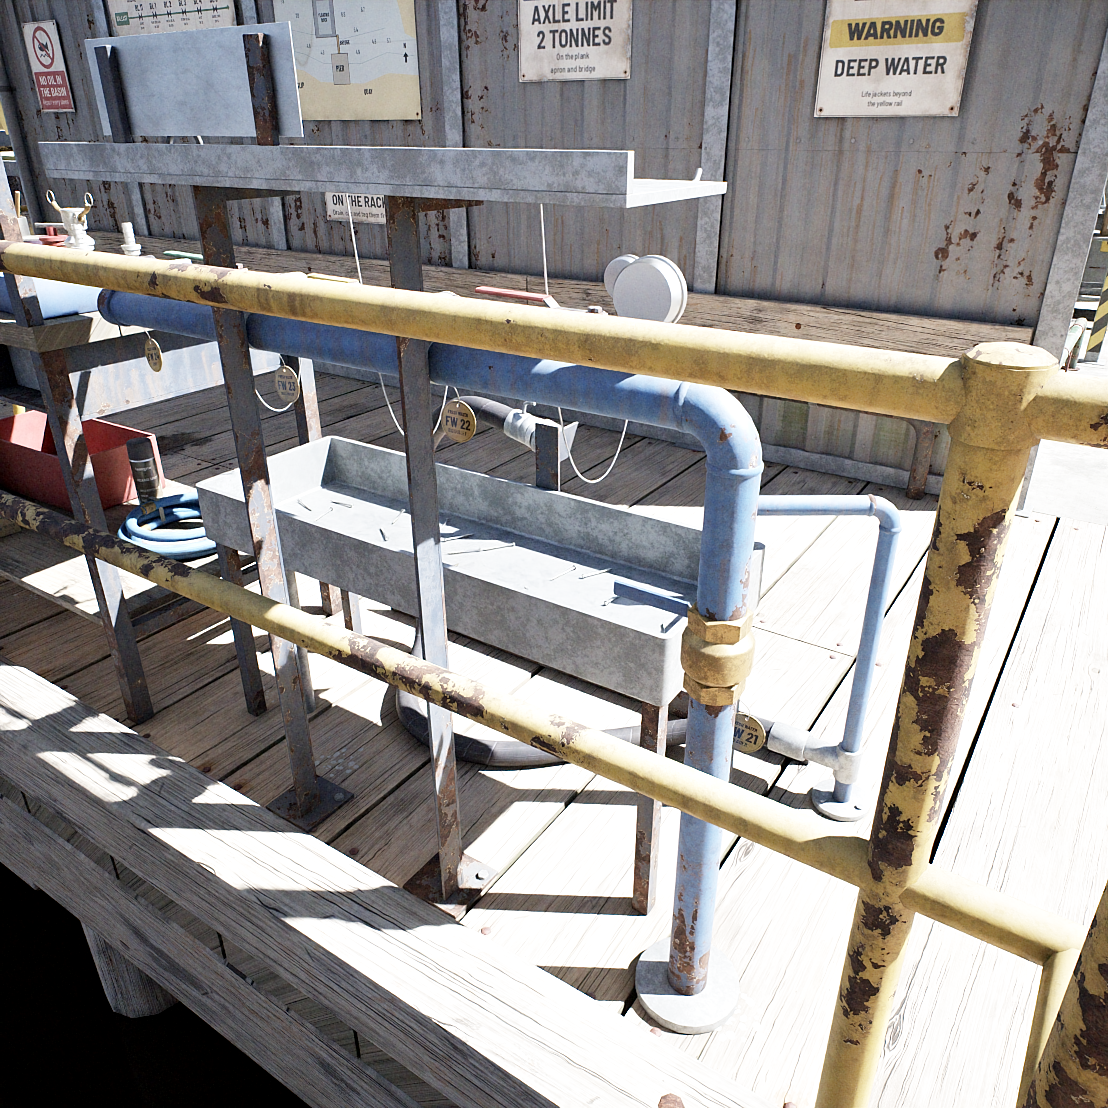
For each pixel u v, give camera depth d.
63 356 1.620
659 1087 1.064
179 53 1.123
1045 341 2.775
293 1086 1.515
